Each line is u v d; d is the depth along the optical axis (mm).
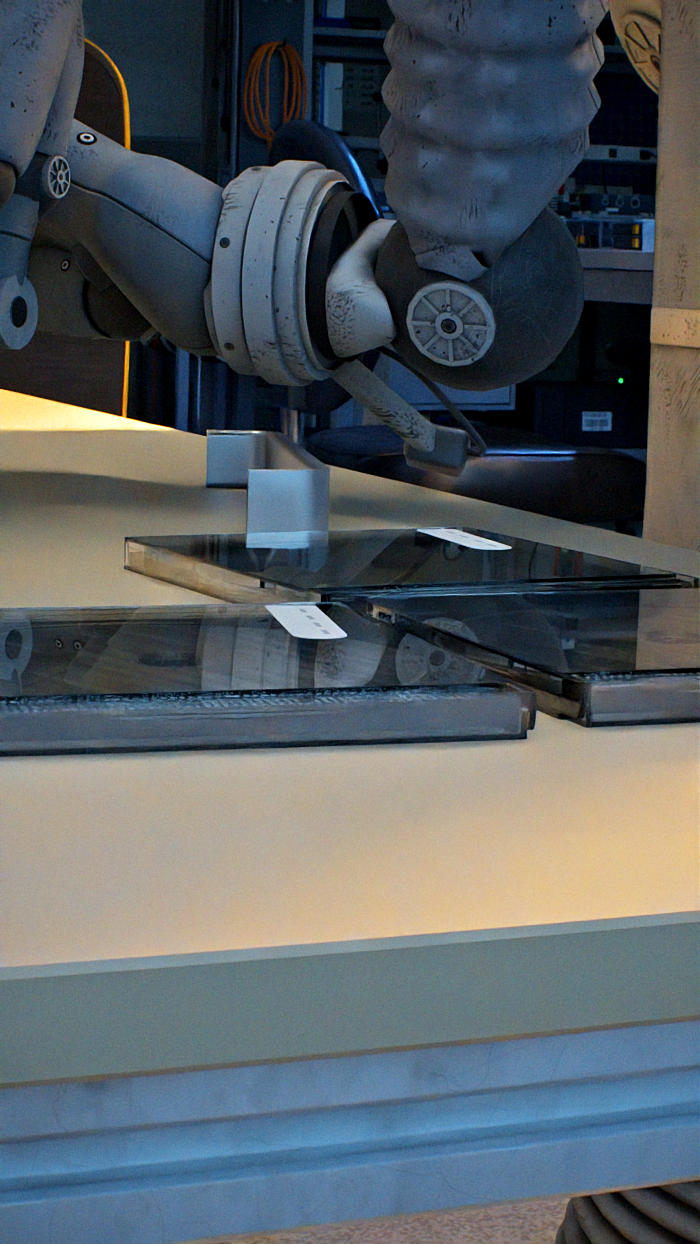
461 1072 421
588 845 468
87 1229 400
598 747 561
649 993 420
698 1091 447
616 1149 434
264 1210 411
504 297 987
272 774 524
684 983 423
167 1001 389
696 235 1409
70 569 838
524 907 423
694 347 1414
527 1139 428
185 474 1187
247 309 1014
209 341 1052
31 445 1332
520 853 461
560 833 477
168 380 9862
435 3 937
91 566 847
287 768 530
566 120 958
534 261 991
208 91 6992
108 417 1552
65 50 983
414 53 953
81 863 445
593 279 3765
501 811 495
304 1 6398
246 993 394
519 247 989
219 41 6983
